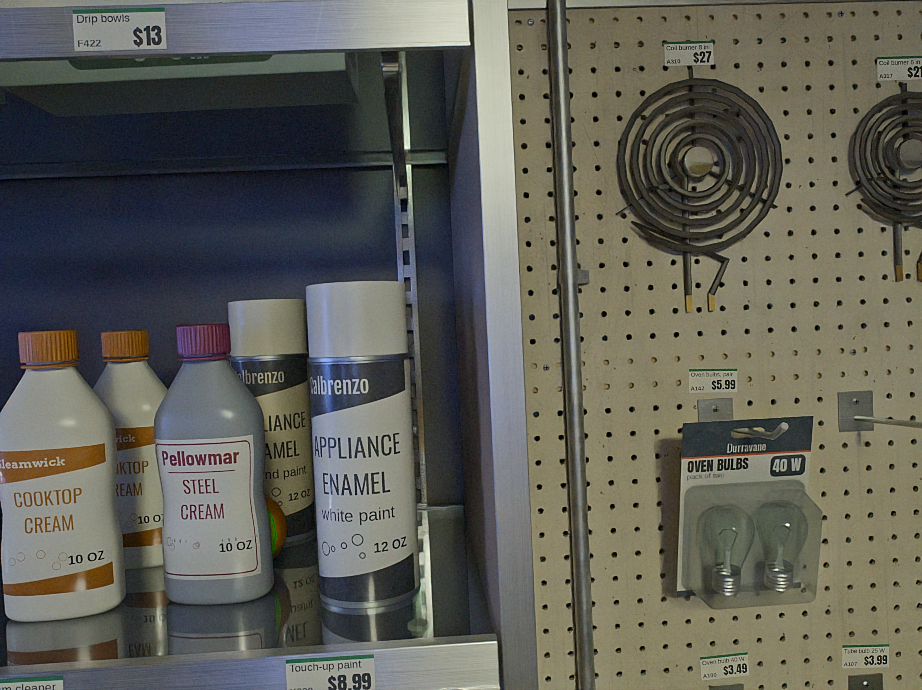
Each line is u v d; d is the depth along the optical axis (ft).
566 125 2.489
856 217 2.621
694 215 2.678
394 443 1.539
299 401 2.068
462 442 2.348
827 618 2.640
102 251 2.334
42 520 1.514
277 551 1.793
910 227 2.631
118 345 1.839
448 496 2.403
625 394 2.589
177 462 1.561
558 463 2.582
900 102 2.622
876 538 2.645
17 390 1.528
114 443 1.592
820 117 2.608
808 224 2.612
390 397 1.534
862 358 2.631
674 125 2.582
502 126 1.301
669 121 2.534
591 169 2.570
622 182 2.533
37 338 1.509
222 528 1.562
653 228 2.584
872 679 2.647
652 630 2.609
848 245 2.621
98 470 1.543
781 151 2.556
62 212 2.325
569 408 2.515
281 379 2.030
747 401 2.612
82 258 2.331
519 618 1.317
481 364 1.464
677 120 2.582
